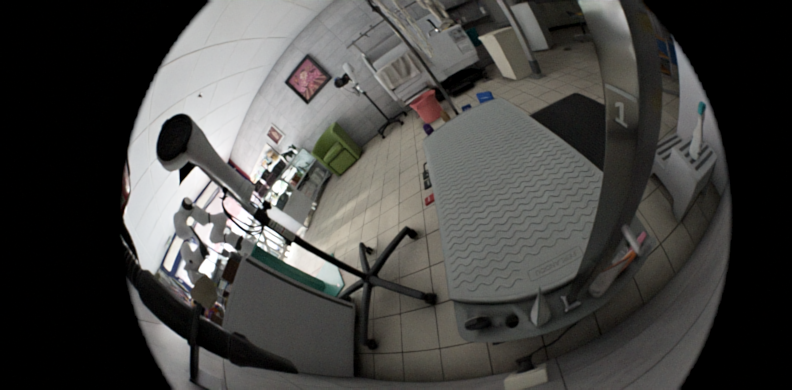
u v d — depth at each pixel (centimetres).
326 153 297.9
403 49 174.8
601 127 69.5
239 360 10.4
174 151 16.1
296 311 67.5
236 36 48.7
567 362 27.1
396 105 290.6
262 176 213.6
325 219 232.6
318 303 80.5
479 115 91.6
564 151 48.9
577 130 80.2
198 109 74.4
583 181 40.3
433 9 15.7
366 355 82.3
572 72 110.3
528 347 48.7
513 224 48.2
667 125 32.7
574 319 28.4
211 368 8.1
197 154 26.3
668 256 25.7
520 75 151.3
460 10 166.4
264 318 51.8
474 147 77.6
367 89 261.6
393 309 91.5
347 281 128.2
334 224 201.8
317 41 176.6
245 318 43.8
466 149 80.1
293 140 301.5
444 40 162.3
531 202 48.1
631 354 9.2
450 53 176.0
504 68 160.2
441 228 63.0
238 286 47.5
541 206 45.6
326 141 299.3
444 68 191.5
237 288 46.7
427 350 68.7
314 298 79.9
